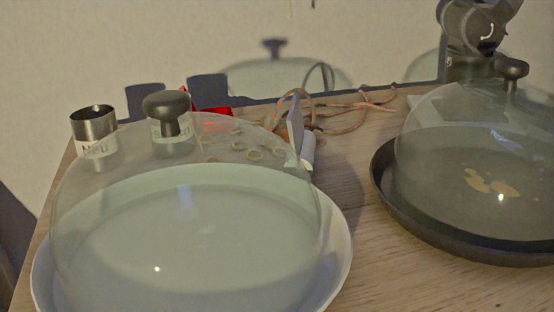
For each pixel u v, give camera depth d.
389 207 0.359
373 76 0.751
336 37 0.704
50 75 0.608
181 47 0.647
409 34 0.735
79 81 0.625
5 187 0.657
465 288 0.289
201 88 0.682
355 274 0.313
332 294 0.264
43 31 0.579
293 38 0.686
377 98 0.667
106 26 0.603
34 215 0.691
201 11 0.632
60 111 0.635
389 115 0.600
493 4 0.470
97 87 0.637
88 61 0.617
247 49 0.675
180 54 0.651
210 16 0.639
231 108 0.652
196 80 0.674
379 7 0.700
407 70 0.763
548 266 0.297
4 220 0.679
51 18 0.575
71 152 0.535
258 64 0.690
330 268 0.314
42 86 0.611
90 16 0.591
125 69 0.637
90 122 0.452
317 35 0.694
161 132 0.286
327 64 0.720
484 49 0.493
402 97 0.668
